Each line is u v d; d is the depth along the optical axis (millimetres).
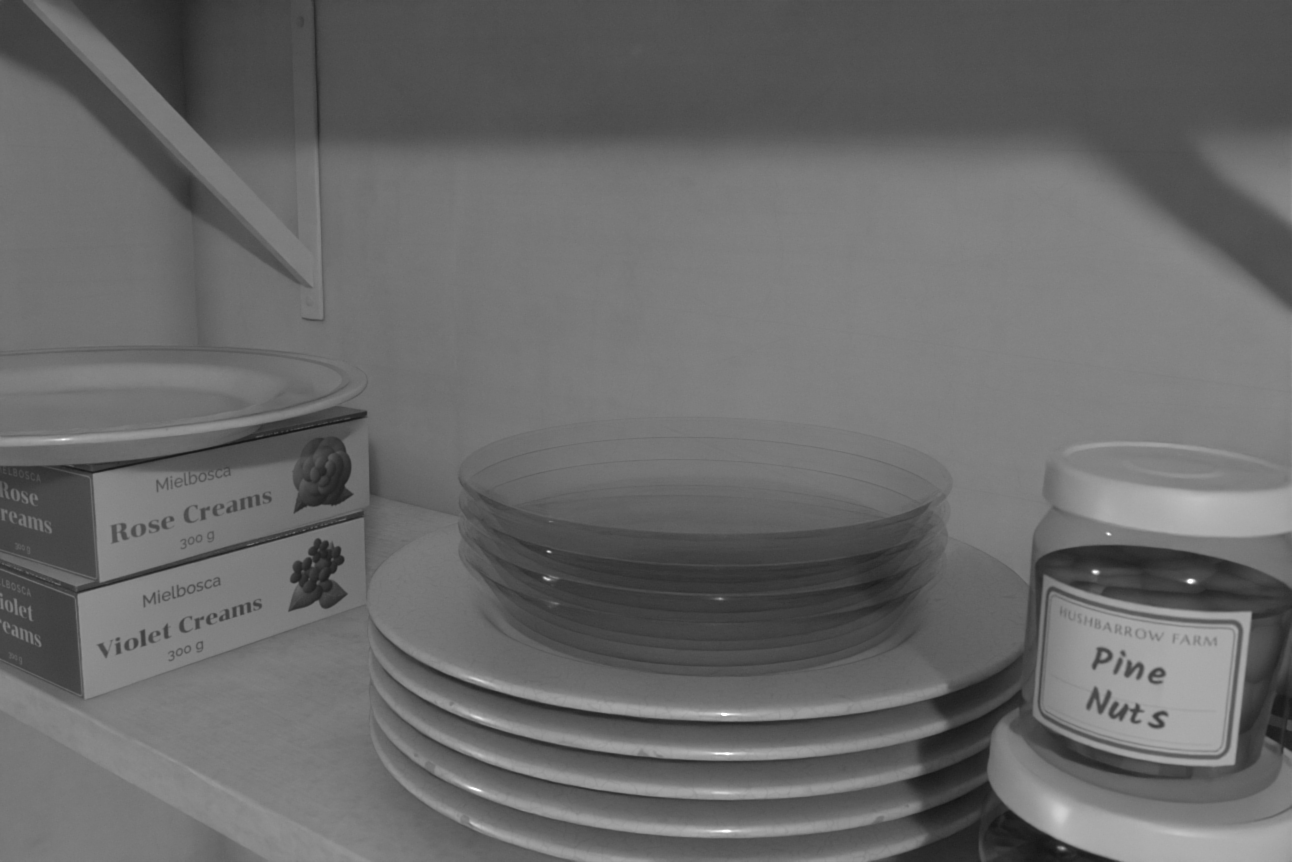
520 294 834
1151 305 586
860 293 678
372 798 491
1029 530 638
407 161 883
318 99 933
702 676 431
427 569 535
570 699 400
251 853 1134
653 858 406
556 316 816
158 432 521
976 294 638
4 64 920
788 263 703
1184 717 308
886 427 680
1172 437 588
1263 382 561
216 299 1049
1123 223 589
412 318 902
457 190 856
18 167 937
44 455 550
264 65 967
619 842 417
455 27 836
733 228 723
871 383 682
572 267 802
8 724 987
